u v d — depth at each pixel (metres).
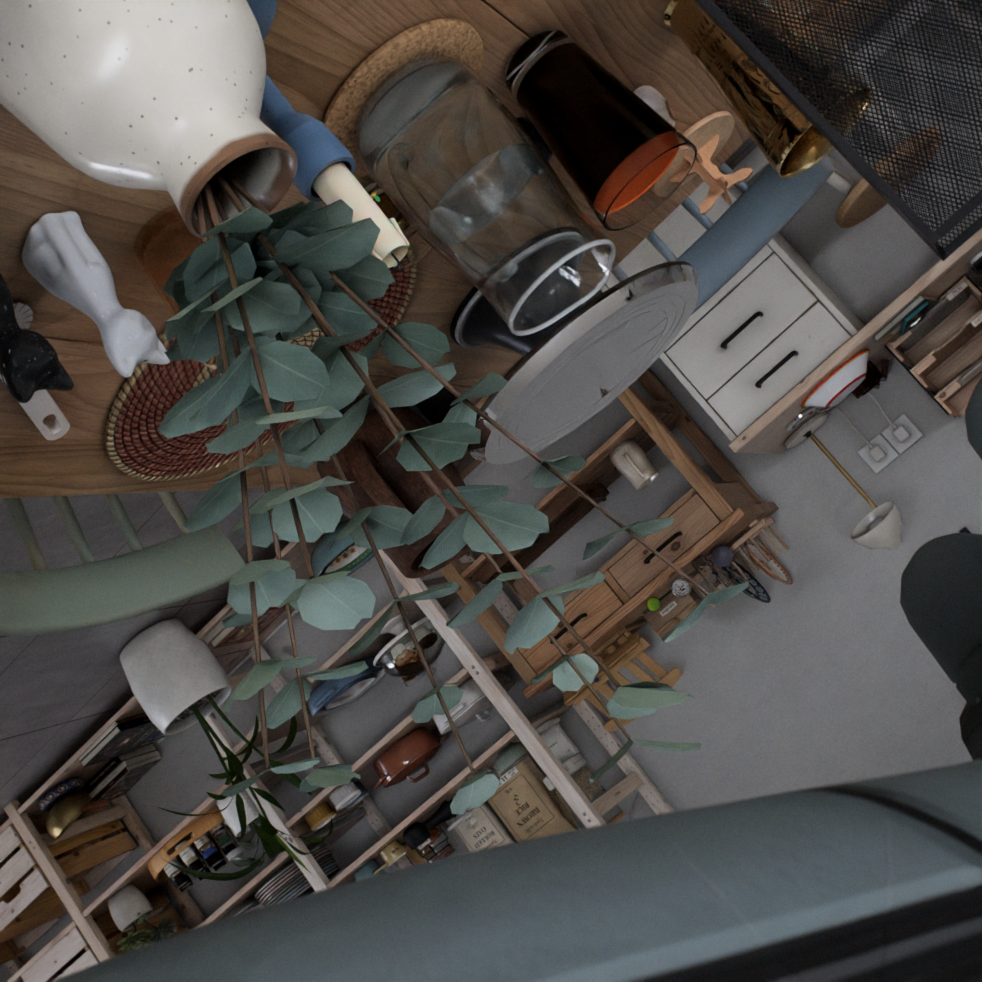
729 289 3.322
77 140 0.545
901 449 3.734
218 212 0.563
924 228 0.884
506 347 1.385
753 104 1.054
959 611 0.167
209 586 1.385
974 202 0.871
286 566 0.468
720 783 3.984
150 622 3.879
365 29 0.853
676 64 1.198
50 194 0.787
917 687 3.744
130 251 0.888
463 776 3.763
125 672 3.919
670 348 3.388
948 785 0.051
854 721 3.818
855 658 3.811
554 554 4.178
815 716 3.863
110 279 0.801
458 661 4.326
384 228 0.695
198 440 1.186
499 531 0.462
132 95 0.529
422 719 0.567
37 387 0.740
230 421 0.556
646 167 0.989
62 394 0.983
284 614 4.511
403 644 3.982
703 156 1.388
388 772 3.941
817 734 3.862
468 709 3.823
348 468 1.333
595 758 4.143
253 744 4.144
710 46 1.071
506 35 0.970
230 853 4.330
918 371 3.370
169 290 0.540
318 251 0.517
